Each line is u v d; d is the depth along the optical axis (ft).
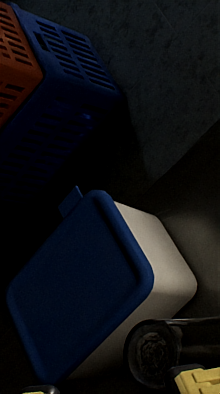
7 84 7.575
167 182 2.990
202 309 2.764
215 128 2.868
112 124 7.915
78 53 8.475
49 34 7.853
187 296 2.760
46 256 2.945
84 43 8.225
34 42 7.433
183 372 0.903
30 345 2.920
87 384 3.104
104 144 7.947
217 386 0.860
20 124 7.552
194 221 2.861
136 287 2.581
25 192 8.708
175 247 2.869
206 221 2.821
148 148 7.493
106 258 2.715
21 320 2.983
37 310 2.927
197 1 7.375
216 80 7.036
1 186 8.633
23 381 3.383
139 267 2.587
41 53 7.346
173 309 2.789
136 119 7.680
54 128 7.768
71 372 2.772
